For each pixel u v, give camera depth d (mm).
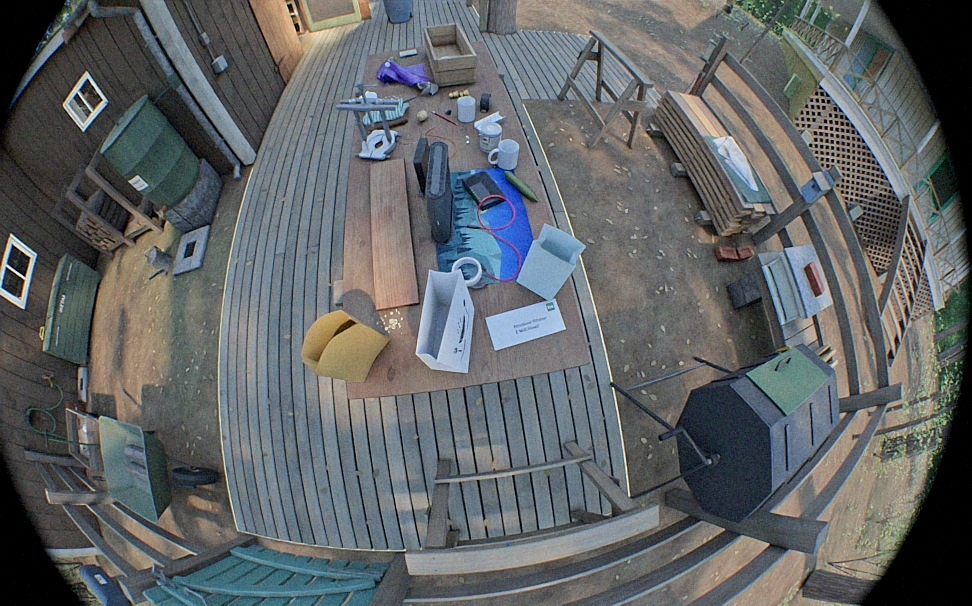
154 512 787
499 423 1550
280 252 1895
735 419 703
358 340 673
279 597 687
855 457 472
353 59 2795
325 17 3112
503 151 1065
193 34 1004
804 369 655
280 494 1364
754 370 751
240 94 1847
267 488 1362
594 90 2559
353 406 1568
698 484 844
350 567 1105
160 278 1829
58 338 991
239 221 2000
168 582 372
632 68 1589
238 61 1687
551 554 717
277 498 1342
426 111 1284
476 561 713
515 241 1040
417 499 1398
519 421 1553
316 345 636
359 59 2789
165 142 1259
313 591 784
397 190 1093
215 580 618
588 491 1404
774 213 1561
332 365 616
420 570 697
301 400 1566
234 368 1610
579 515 1218
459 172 1145
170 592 332
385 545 1289
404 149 1194
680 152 2118
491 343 923
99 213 1406
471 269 1003
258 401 1547
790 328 1279
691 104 1943
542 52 2814
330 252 1894
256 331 1701
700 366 1509
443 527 873
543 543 733
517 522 1353
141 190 1292
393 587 903
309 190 2077
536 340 926
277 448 1455
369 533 1325
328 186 2083
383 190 1094
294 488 1376
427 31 1369
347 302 964
